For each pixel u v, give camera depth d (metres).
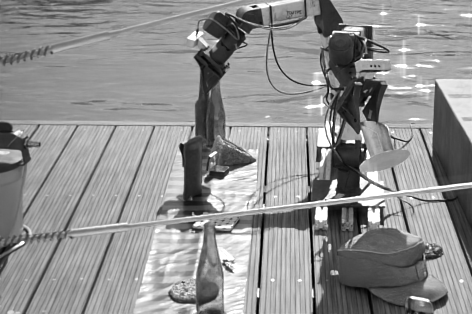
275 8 3.478
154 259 2.839
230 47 3.469
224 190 3.315
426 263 2.850
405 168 3.531
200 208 3.175
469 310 2.604
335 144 3.056
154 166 3.504
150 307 2.587
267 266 2.815
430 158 3.662
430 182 3.415
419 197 3.292
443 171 3.511
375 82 2.844
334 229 3.051
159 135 3.801
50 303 2.598
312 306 2.611
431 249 2.908
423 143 3.774
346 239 2.987
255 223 3.080
